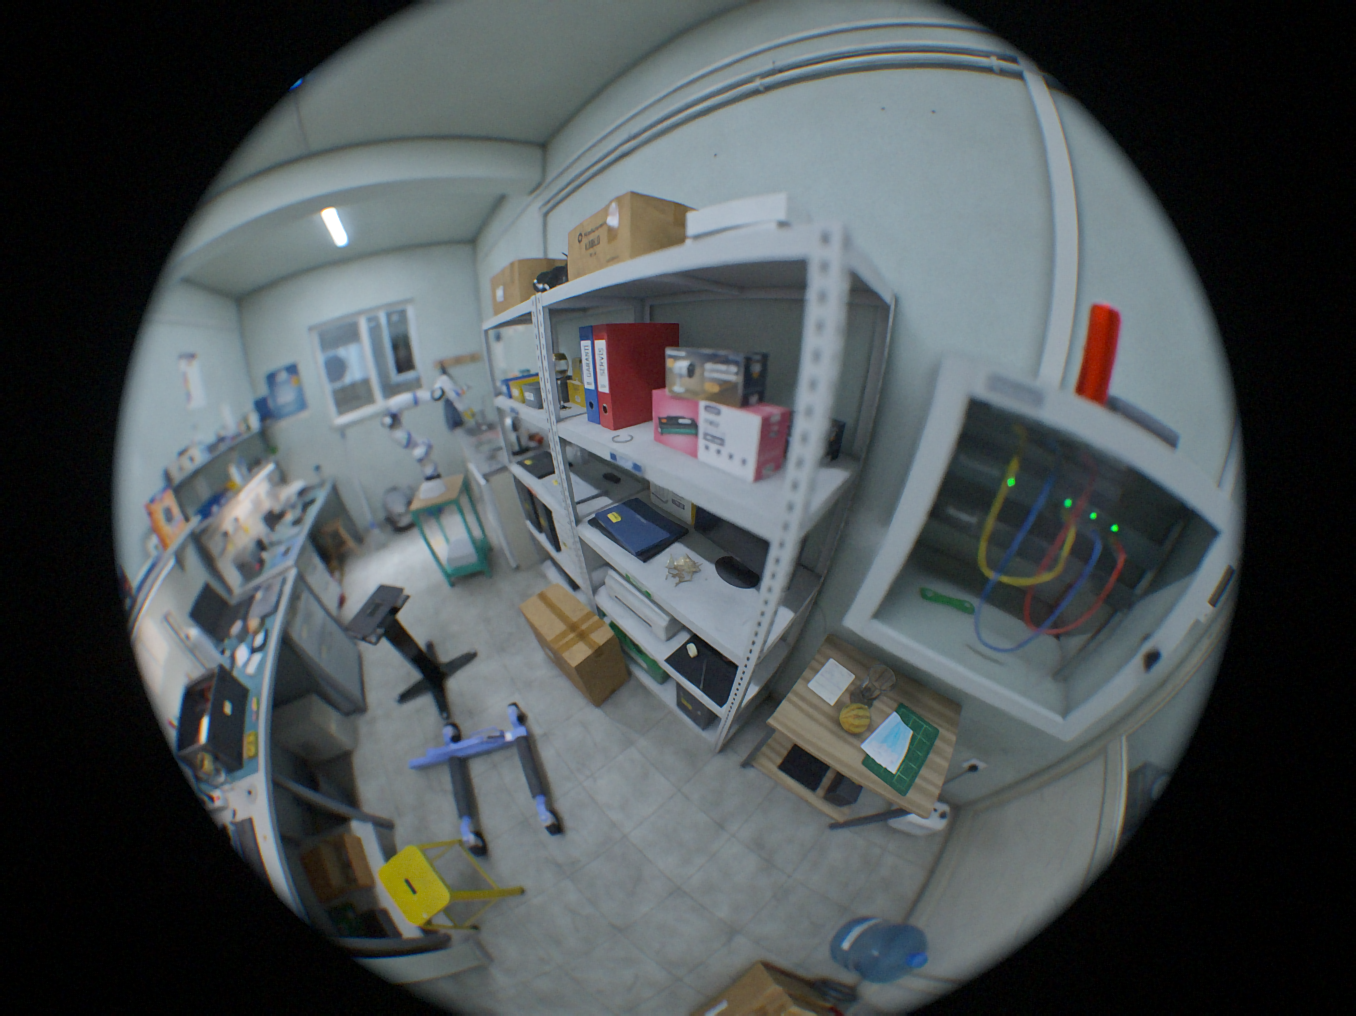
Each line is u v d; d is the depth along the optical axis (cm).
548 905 51.3
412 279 204.2
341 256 132.0
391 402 146.0
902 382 59.9
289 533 117.9
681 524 123.7
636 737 128.0
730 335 89.2
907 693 75.8
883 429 67.9
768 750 108.9
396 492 257.3
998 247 30.1
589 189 99.2
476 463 199.1
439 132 59.4
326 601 129.7
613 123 72.2
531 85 50.2
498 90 46.9
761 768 101.9
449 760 93.6
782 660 115.2
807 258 39.1
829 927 39.3
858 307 59.7
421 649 130.2
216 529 59.6
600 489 144.2
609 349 78.0
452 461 320.4
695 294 88.9
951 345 48.0
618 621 132.5
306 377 160.3
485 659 159.1
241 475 92.1
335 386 261.7
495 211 173.1
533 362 205.1
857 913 41.7
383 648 148.7
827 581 97.6
